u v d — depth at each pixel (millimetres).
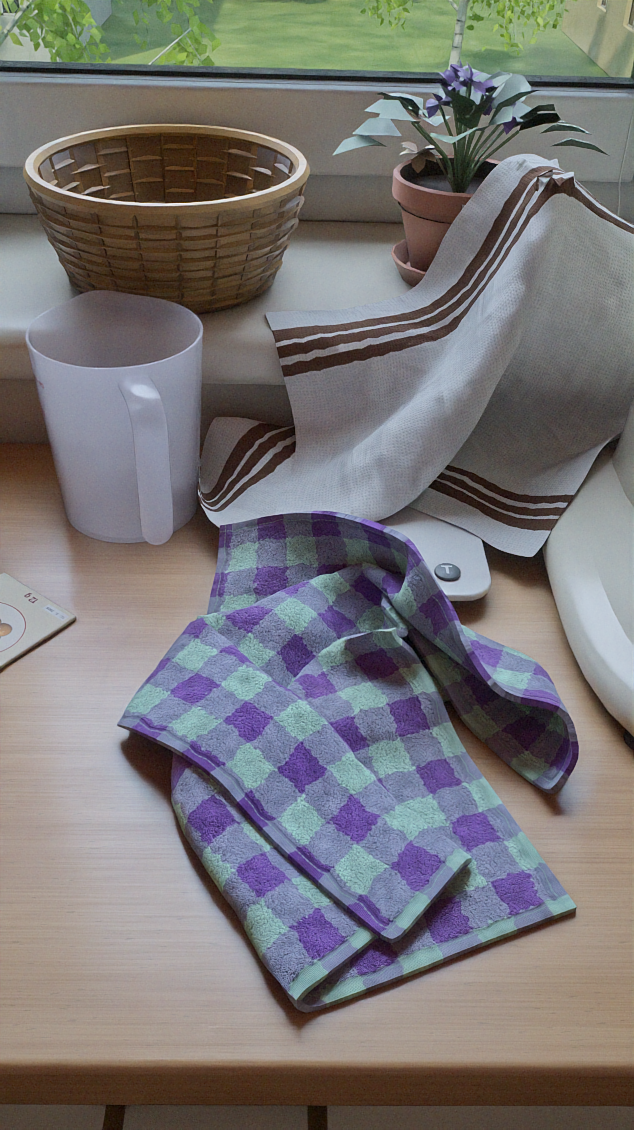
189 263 755
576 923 506
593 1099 463
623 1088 457
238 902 495
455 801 559
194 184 910
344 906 498
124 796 561
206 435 817
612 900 517
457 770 577
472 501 770
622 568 679
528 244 719
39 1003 465
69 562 727
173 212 723
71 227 754
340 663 616
